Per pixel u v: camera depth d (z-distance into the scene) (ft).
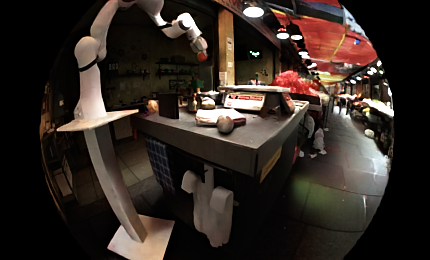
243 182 1.527
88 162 5.844
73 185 3.508
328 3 3.391
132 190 4.328
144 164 6.132
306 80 10.598
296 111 2.403
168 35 2.442
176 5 7.041
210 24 10.810
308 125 8.223
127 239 2.442
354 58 11.353
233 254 2.089
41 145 1.598
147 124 1.929
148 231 2.827
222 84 6.690
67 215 2.128
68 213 2.262
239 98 2.265
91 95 1.521
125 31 8.155
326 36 8.704
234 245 1.978
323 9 4.457
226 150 1.097
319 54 15.079
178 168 2.356
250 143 1.020
